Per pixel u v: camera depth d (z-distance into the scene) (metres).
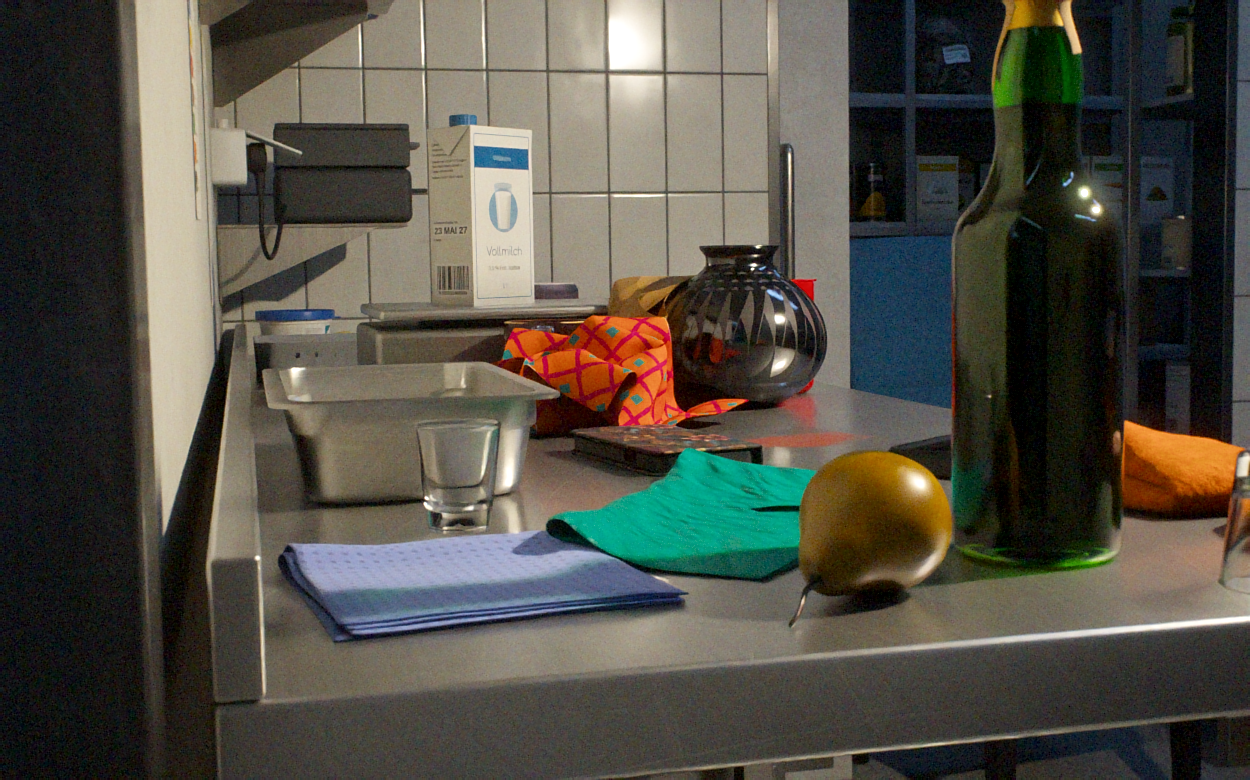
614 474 1.041
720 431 1.287
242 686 0.512
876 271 3.085
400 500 0.935
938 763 3.098
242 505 0.614
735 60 2.693
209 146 1.927
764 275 1.457
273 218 2.517
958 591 0.664
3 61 0.415
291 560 0.708
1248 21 2.942
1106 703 0.595
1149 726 3.315
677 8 2.661
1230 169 2.952
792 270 2.805
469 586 0.671
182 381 0.865
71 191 0.421
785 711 0.561
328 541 0.808
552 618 0.626
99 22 0.420
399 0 2.542
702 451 1.011
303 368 1.194
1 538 0.423
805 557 0.632
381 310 1.521
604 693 0.543
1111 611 0.623
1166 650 0.600
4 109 0.416
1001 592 0.661
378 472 0.923
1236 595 0.648
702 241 2.703
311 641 0.595
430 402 0.909
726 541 0.766
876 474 0.643
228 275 2.214
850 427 1.300
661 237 2.684
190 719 0.809
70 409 0.425
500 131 1.607
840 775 2.968
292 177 2.234
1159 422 4.953
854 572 0.627
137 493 0.432
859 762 3.097
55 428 0.425
